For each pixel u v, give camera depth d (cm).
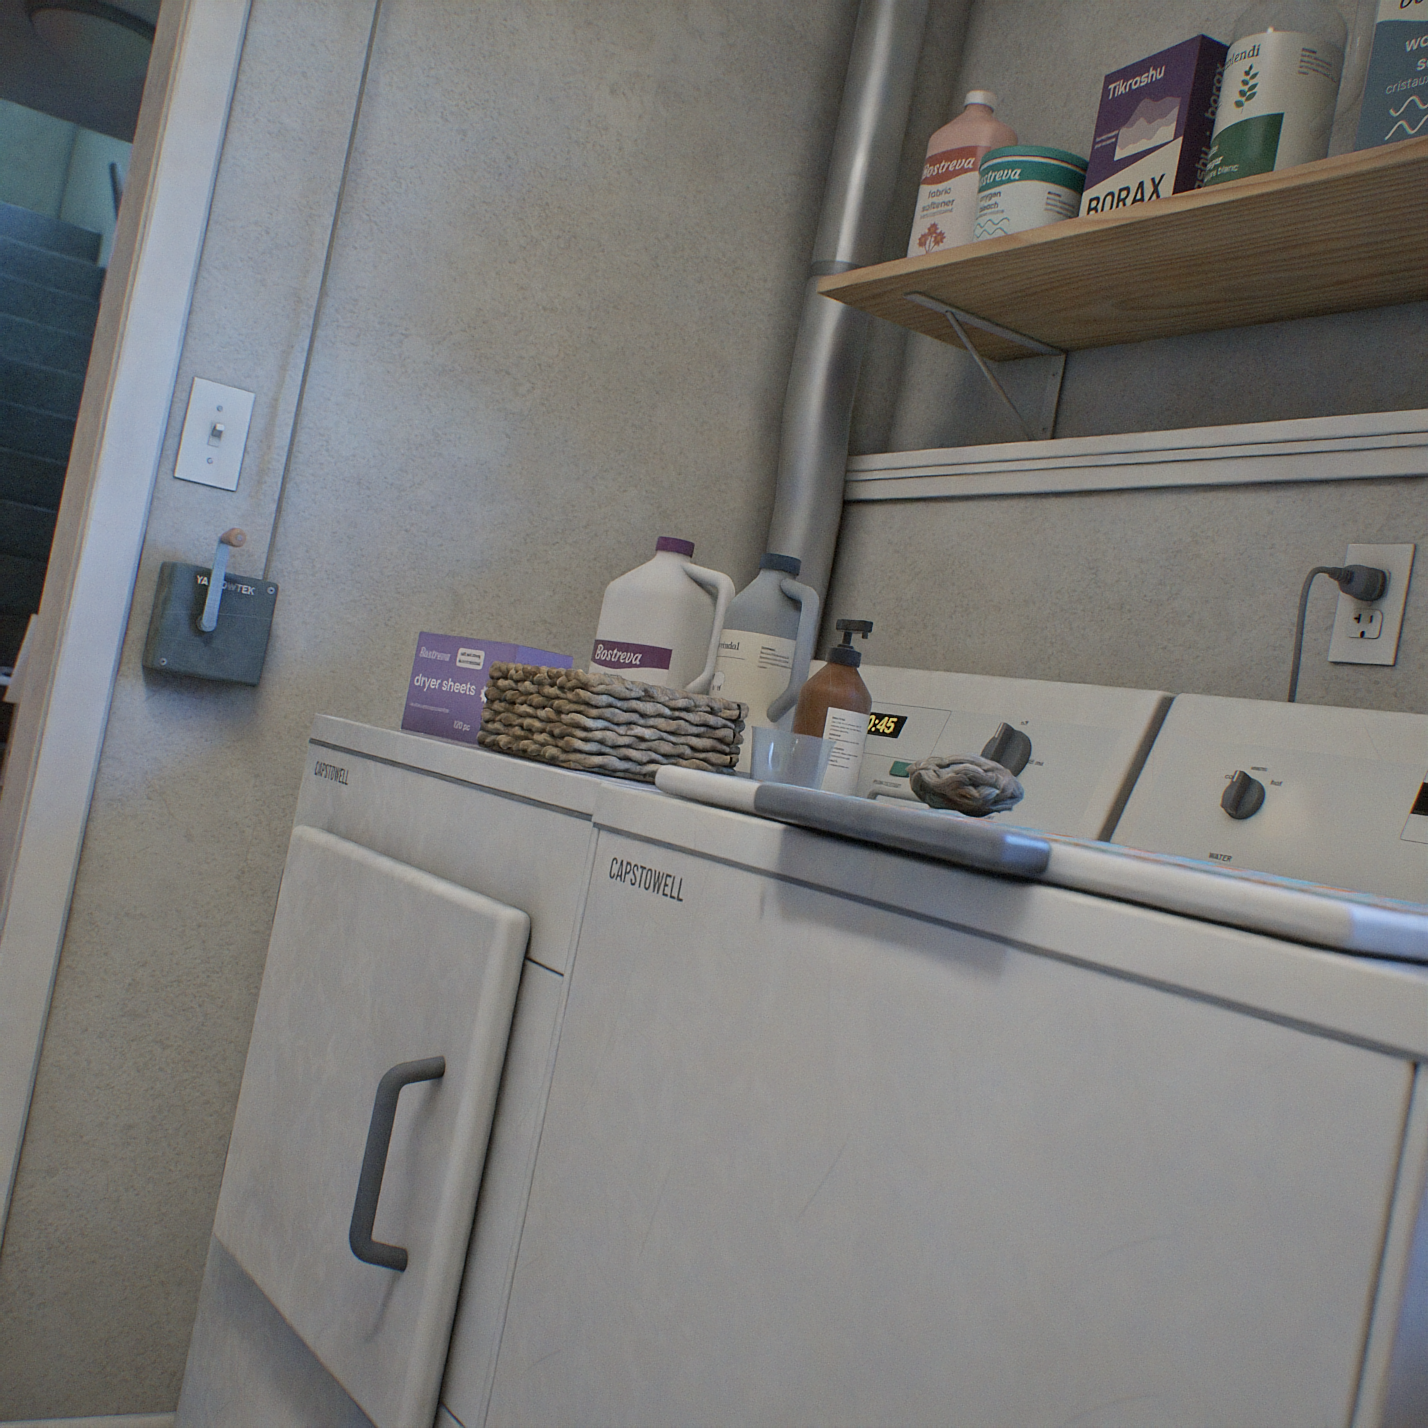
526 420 204.8
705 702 144.6
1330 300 170.4
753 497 223.5
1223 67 169.0
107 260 712.6
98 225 742.6
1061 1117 79.3
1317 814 134.4
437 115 195.6
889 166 218.6
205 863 188.0
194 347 182.8
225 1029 190.7
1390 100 147.9
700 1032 105.4
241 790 189.5
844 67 225.8
